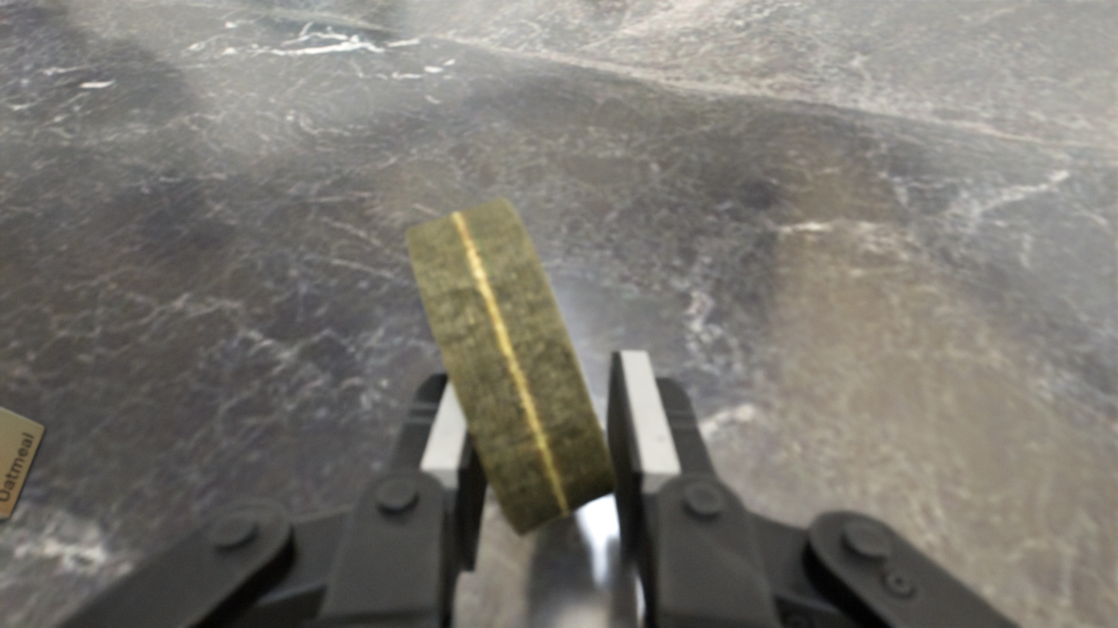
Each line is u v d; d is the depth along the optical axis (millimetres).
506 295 88
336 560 64
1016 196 238
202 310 240
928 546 168
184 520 190
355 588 61
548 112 294
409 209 263
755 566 64
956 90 278
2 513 193
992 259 222
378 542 66
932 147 258
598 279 232
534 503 92
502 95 305
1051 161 247
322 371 218
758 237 237
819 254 230
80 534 190
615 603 166
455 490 81
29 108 336
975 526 169
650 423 89
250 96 324
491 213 99
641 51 317
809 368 202
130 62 355
